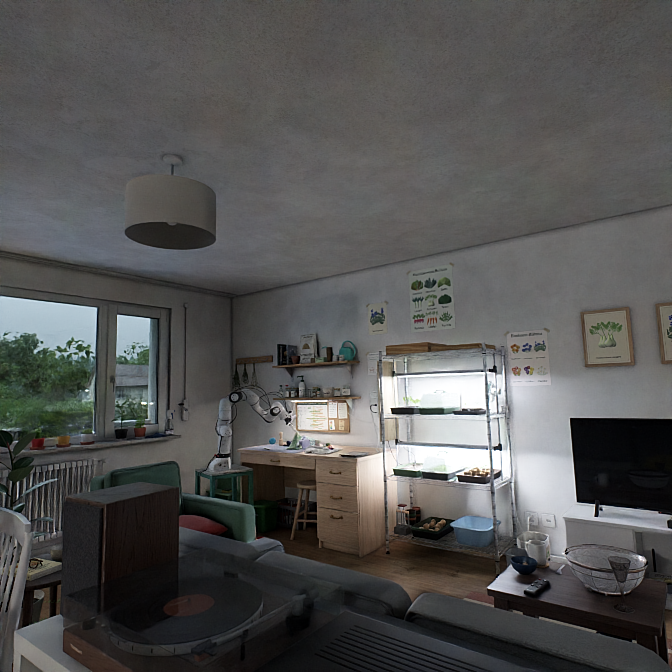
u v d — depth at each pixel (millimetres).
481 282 3887
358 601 1115
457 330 3981
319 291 4933
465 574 3258
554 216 3297
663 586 1999
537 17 1505
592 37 1599
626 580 1870
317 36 1560
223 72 1723
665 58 1713
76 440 4231
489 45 1623
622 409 3221
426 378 4120
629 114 2065
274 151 2300
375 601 1093
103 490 1204
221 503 2984
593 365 3327
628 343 3214
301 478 4804
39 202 2824
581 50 1660
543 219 3351
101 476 2906
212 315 5518
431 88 1848
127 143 2190
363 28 1531
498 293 3795
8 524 1715
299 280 4998
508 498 3629
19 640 1043
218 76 1744
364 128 2118
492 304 3818
